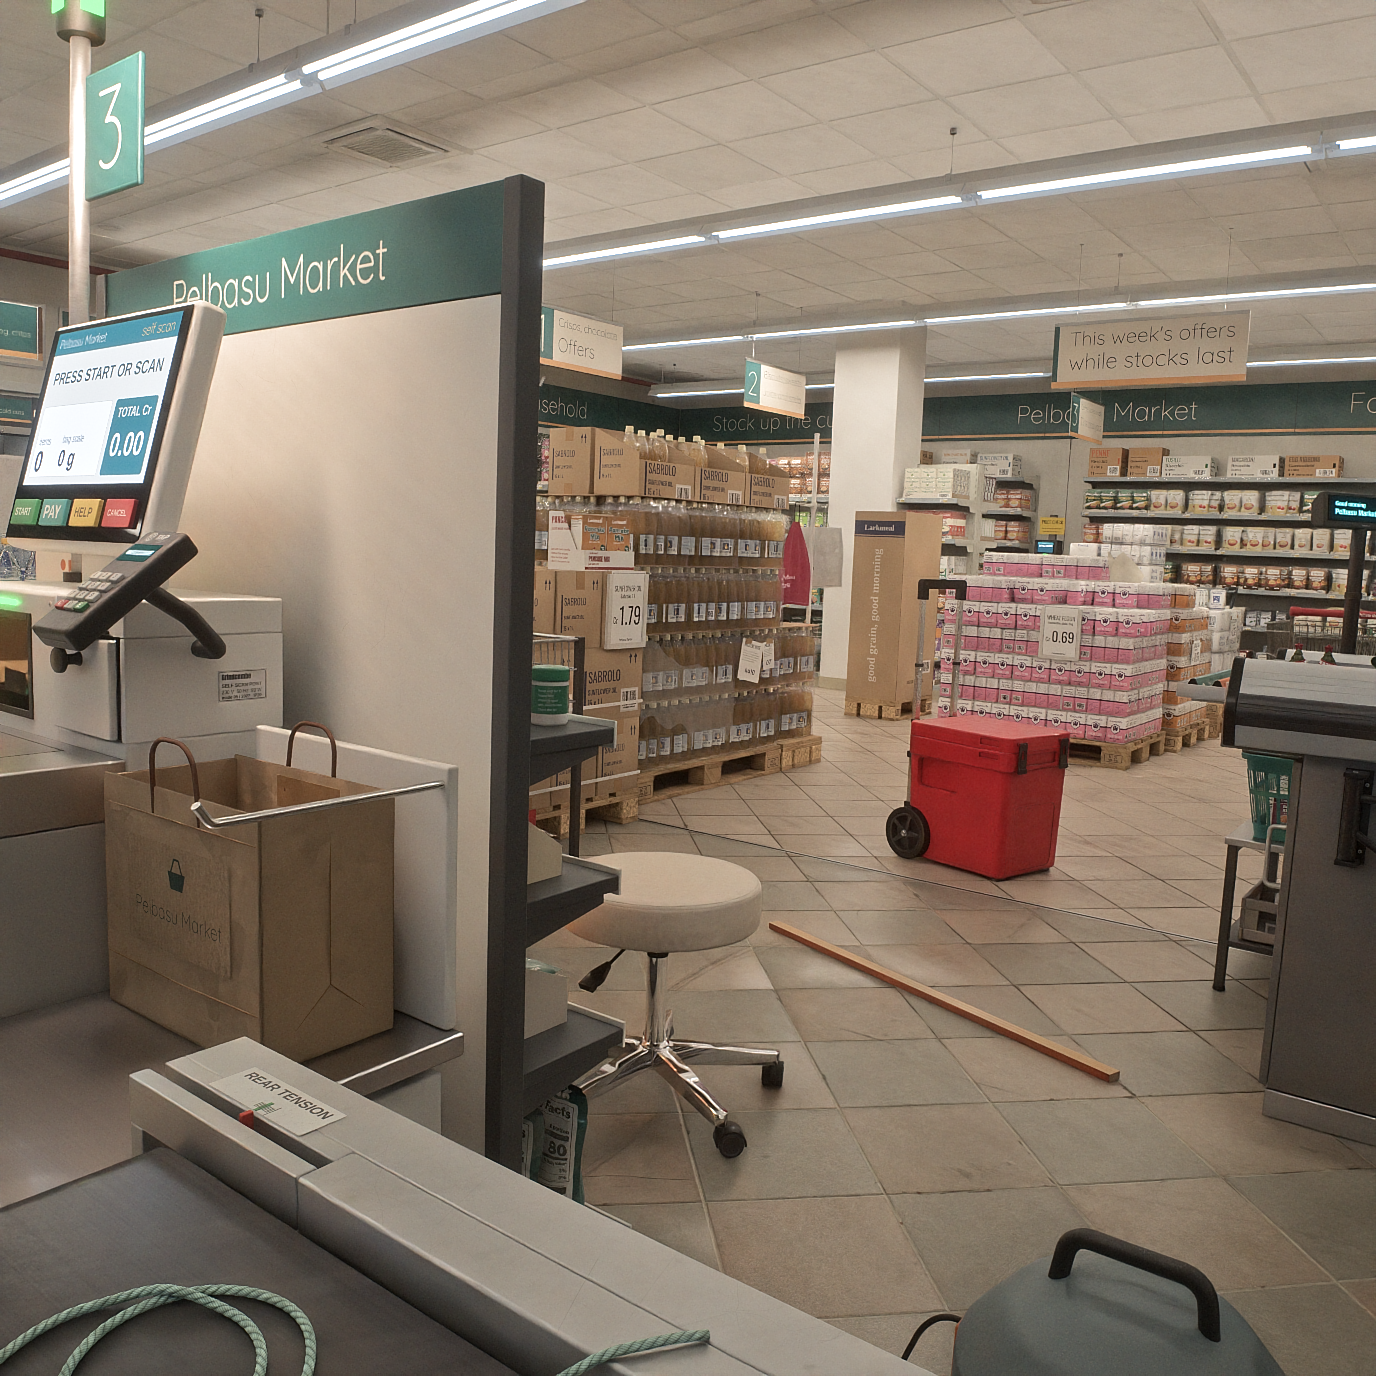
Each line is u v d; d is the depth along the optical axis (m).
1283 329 9.702
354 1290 0.436
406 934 1.323
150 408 1.454
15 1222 0.465
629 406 14.123
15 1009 1.291
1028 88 4.980
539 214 1.336
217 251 1.690
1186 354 7.082
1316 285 6.810
